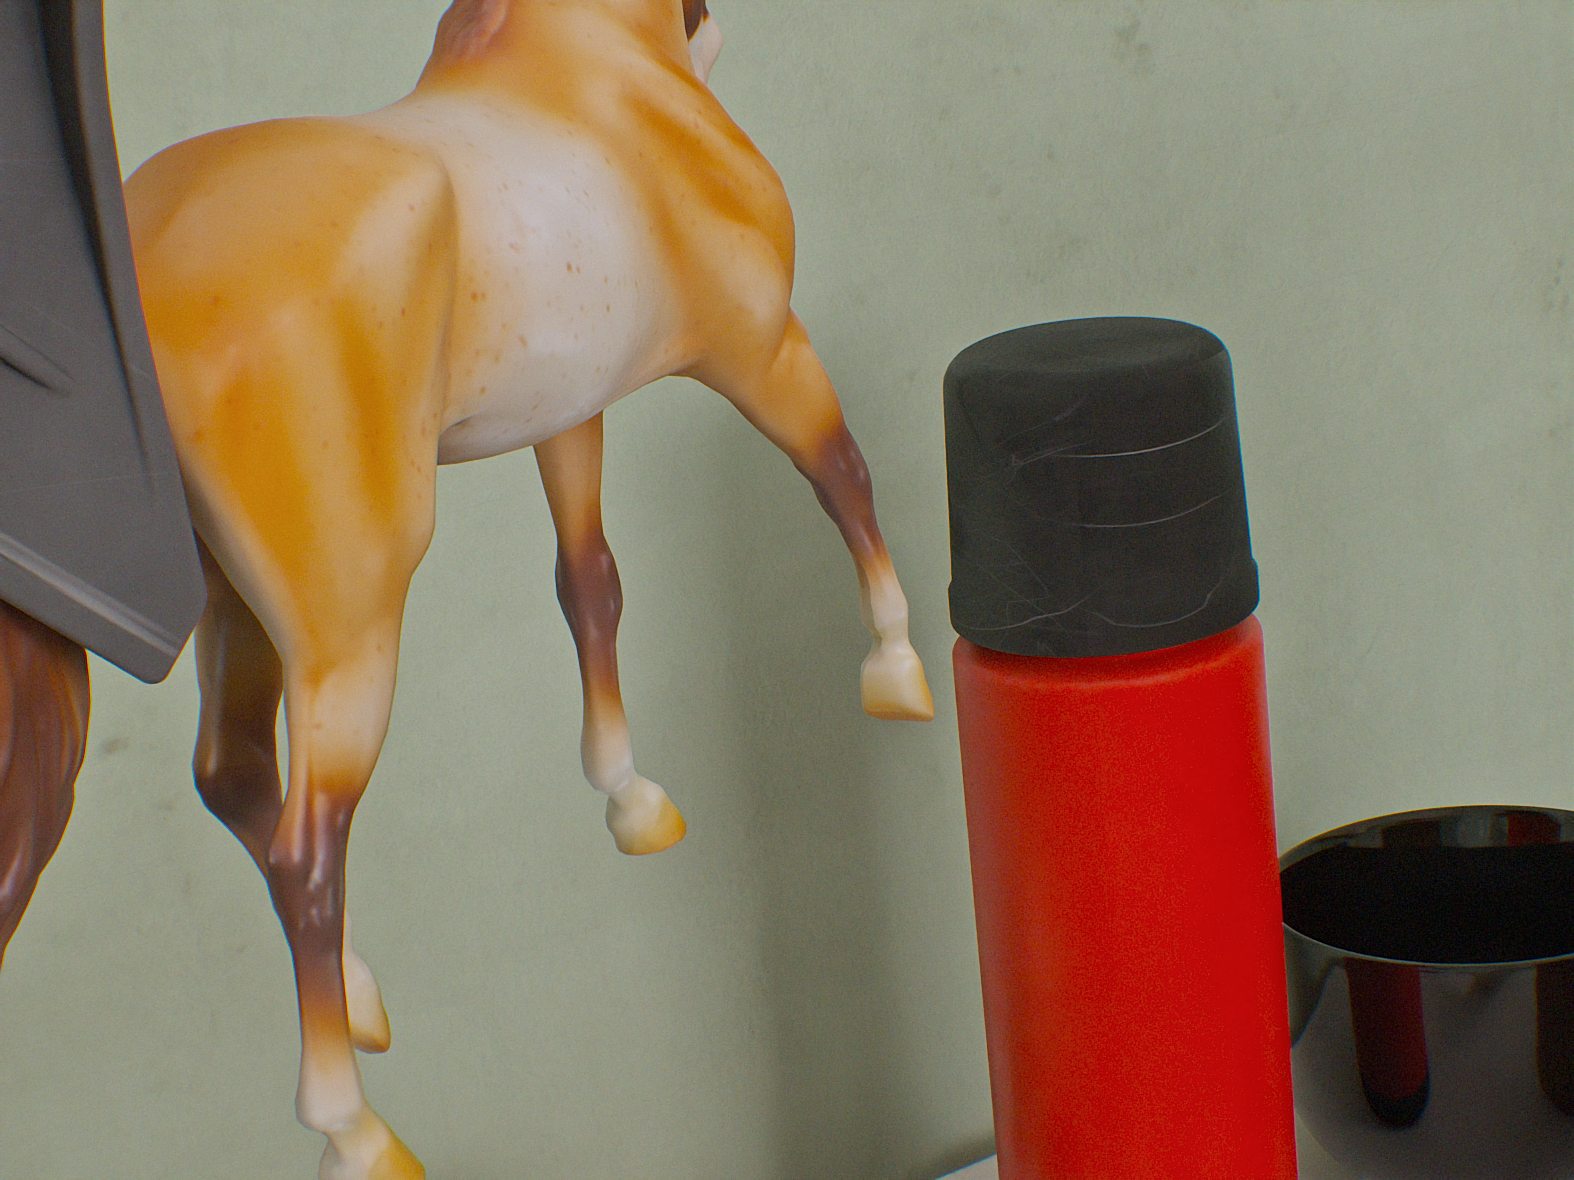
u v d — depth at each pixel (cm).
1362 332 111.1
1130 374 82.6
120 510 41.3
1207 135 106.1
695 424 97.7
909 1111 106.5
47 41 39.7
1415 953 104.6
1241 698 85.5
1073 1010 86.7
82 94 39.3
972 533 84.9
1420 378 112.9
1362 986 94.8
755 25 96.4
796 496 100.1
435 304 44.3
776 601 100.3
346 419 42.8
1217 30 105.6
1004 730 85.5
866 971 104.6
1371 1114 96.1
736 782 100.7
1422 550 114.4
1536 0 112.8
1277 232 108.4
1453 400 113.9
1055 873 85.8
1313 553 111.7
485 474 94.2
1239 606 85.0
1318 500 111.4
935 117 100.4
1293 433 110.3
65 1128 90.8
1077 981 86.4
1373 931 104.0
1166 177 105.5
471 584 94.6
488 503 94.5
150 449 41.3
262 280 42.4
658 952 100.2
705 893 100.8
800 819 102.2
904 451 101.9
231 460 42.1
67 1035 90.3
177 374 42.0
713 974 101.5
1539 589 117.8
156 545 41.6
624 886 99.2
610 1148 100.5
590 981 99.1
